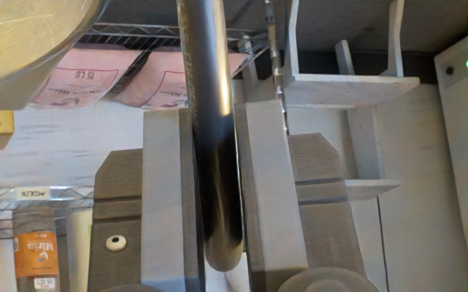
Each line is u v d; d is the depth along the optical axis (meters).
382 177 3.206
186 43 0.142
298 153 0.149
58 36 0.366
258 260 0.127
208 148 0.148
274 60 2.861
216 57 0.142
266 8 2.900
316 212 0.139
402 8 3.132
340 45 3.415
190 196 0.137
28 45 0.381
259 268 0.126
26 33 0.381
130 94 2.991
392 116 3.537
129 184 0.146
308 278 0.122
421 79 3.618
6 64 0.390
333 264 0.131
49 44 0.372
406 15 3.268
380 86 3.067
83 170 3.062
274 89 3.039
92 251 0.136
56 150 3.047
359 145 3.312
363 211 3.391
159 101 2.952
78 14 0.351
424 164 3.534
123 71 2.772
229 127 0.147
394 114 3.542
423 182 3.512
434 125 3.594
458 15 3.320
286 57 3.015
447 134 3.499
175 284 0.126
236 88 3.334
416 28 3.389
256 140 0.145
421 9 3.234
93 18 0.350
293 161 0.148
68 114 3.091
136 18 3.039
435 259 3.448
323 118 3.429
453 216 3.522
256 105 0.152
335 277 0.122
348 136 3.447
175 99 2.946
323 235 0.135
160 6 2.976
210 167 0.150
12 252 2.917
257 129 0.147
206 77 0.142
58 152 3.047
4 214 2.937
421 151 3.543
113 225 0.140
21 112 3.037
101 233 0.139
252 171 0.140
